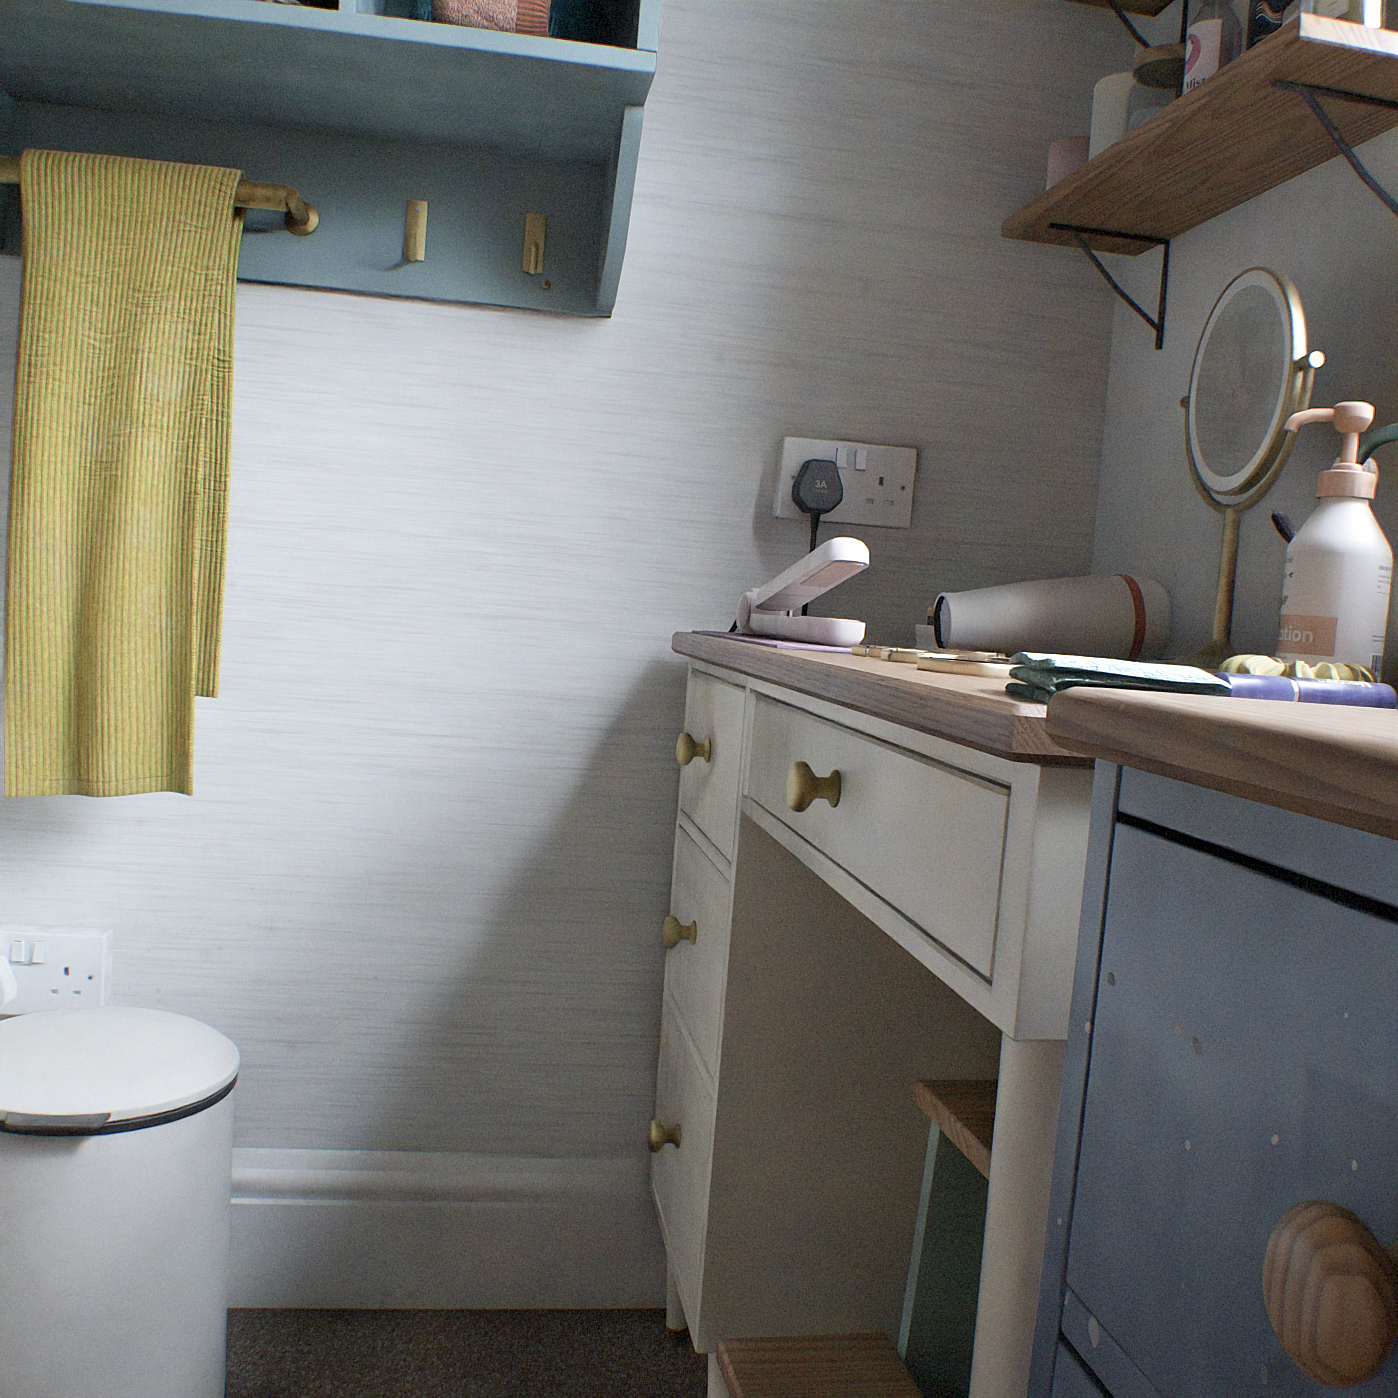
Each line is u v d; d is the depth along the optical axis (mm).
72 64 1173
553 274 1374
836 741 811
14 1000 1323
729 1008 1098
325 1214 1404
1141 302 1425
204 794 1372
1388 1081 303
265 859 1387
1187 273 1330
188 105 1265
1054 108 1460
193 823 1372
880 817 715
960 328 1462
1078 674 524
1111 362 1488
